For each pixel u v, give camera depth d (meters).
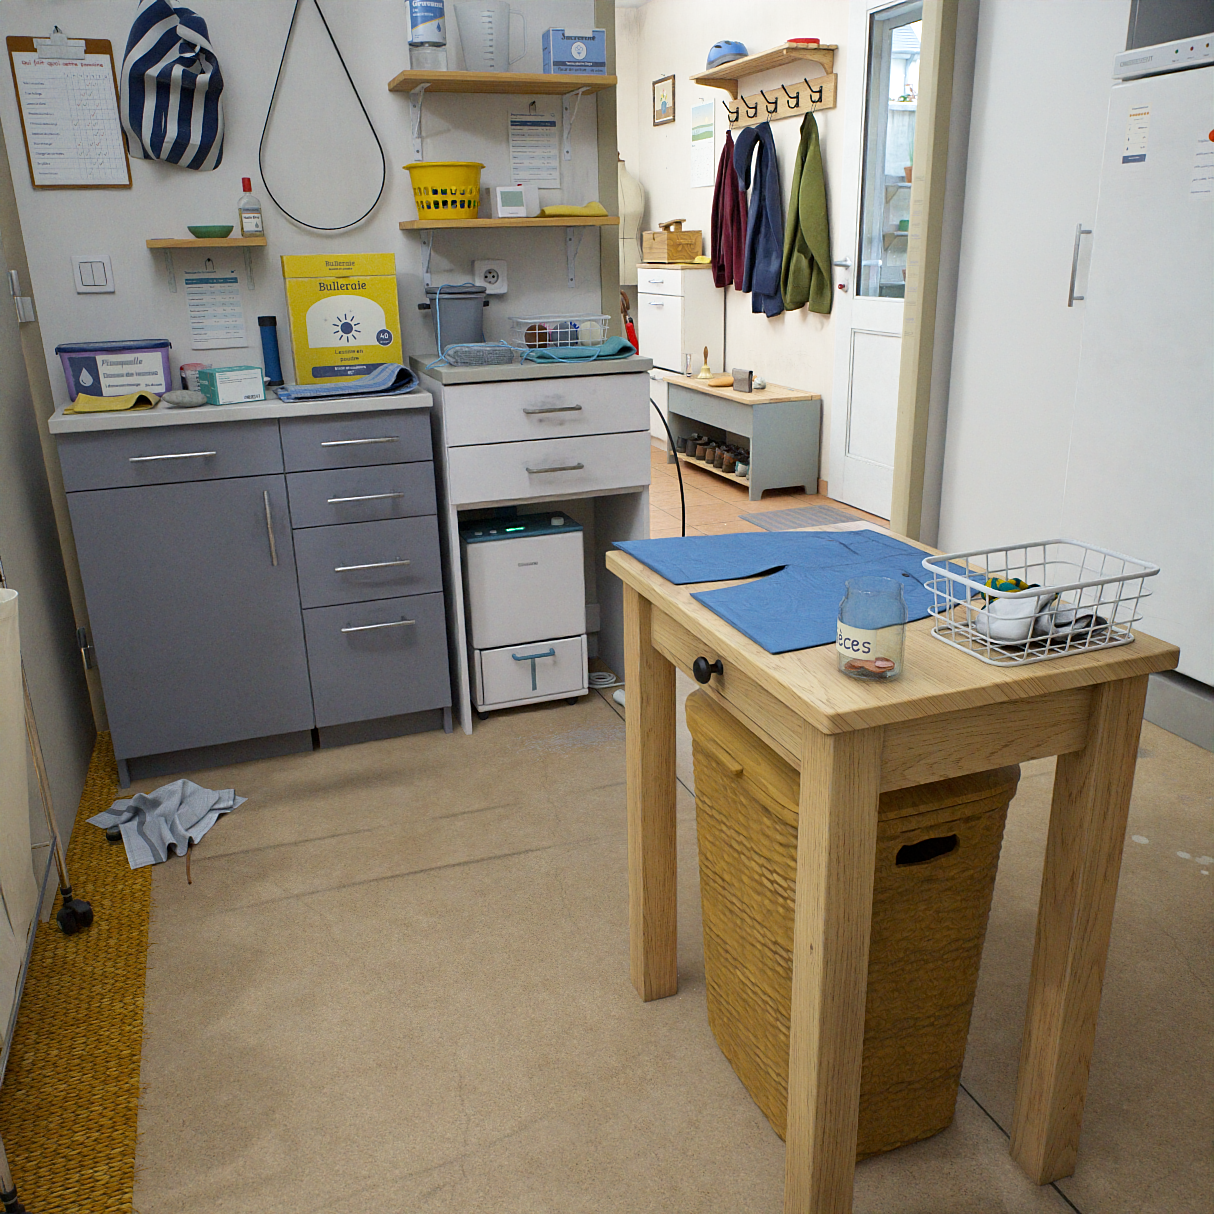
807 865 1.151
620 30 6.422
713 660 1.356
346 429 2.409
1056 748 1.204
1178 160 2.390
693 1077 1.600
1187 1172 1.420
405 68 2.577
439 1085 1.596
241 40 2.444
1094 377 2.698
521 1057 1.647
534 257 2.813
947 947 1.352
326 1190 1.423
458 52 2.606
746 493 5.214
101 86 2.372
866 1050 1.370
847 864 1.121
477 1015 1.738
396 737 2.723
